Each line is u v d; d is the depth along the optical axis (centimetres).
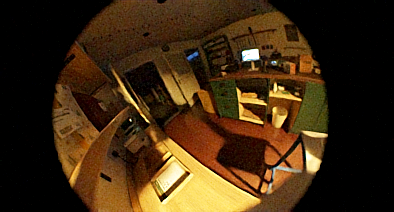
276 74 53.9
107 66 116.4
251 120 121.1
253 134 110.2
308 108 34.2
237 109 128.2
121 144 53.8
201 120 203.0
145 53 175.7
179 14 83.6
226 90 120.9
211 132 158.0
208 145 136.8
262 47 154.6
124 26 53.5
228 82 108.7
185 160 34.5
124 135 72.9
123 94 168.3
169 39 184.2
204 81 473.5
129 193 21.5
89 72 18.4
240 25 147.3
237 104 122.0
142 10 42.9
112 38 58.9
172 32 148.6
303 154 15.1
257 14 78.2
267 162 67.9
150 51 182.6
